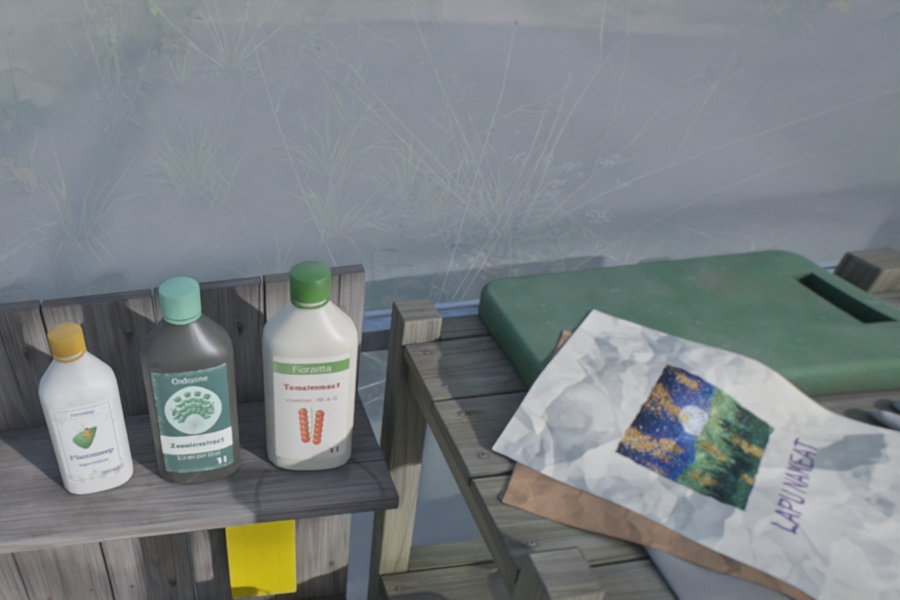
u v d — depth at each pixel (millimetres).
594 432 680
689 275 841
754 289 810
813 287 828
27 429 929
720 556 582
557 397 703
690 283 829
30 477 862
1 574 1105
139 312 841
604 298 819
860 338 730
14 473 869
